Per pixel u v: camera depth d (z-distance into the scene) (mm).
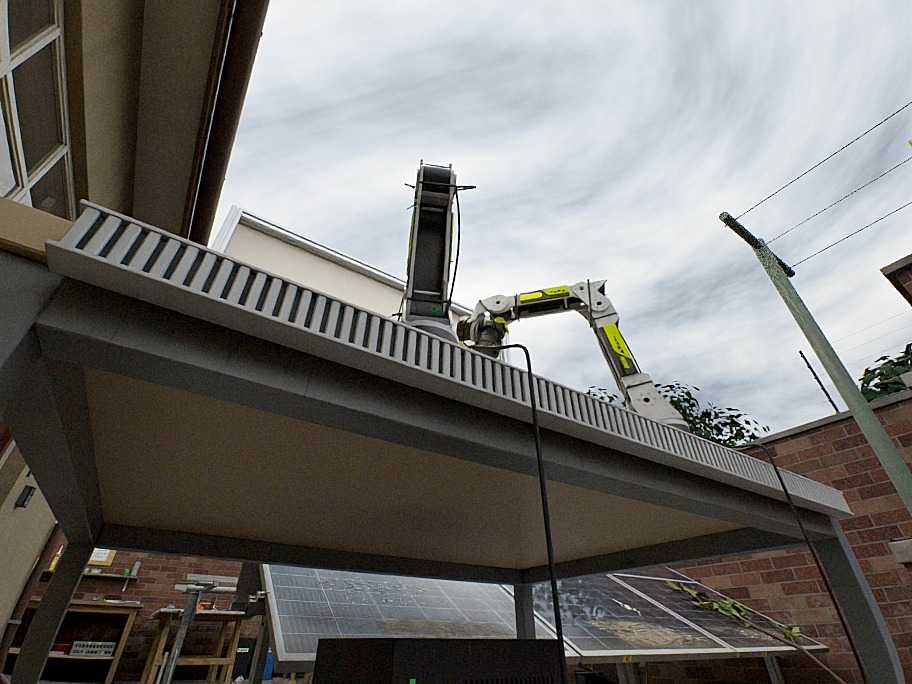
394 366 368
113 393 437
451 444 421
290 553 1098
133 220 293
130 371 312
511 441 447
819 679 2673
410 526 924
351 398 367
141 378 320
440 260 697
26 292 271
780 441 3311
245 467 620
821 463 3050
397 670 593
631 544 1094
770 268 1564
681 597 2801
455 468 616
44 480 530
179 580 6574
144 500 773
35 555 3525
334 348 346
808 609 2842
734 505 641
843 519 2848
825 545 813
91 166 1903
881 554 2637
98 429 513
